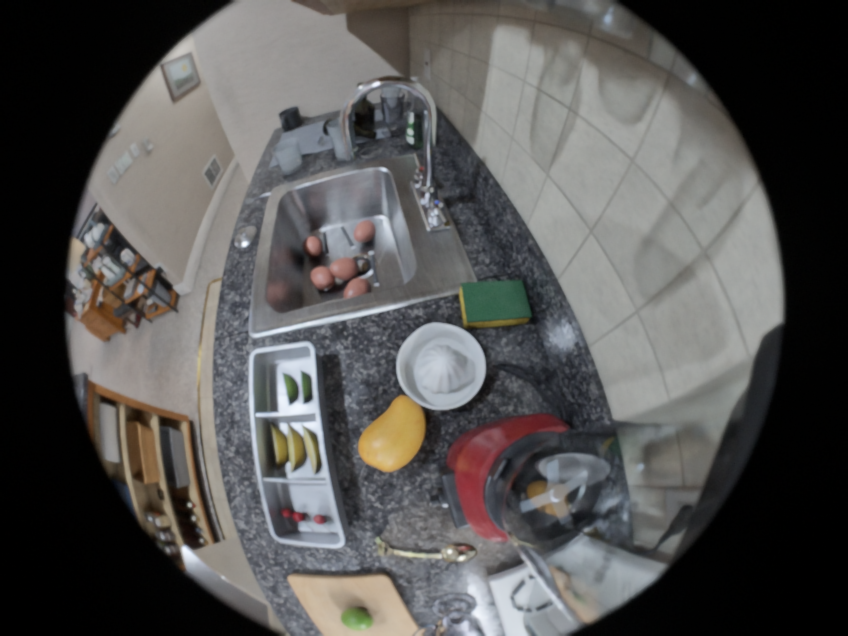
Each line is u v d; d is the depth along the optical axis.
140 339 1.305
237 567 0.357
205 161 1.667
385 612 0.185
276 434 0.324
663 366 0.179
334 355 0.407
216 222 1.874
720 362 0.106
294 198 0.630
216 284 1.549
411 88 0.306
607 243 0.239
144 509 0.406
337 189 0.657
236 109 0.689
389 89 0.874
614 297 0.246
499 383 0.388
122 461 0.391
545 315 0.392
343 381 0.388
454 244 0.507
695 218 0.117
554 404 0.365
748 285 0.074
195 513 0.712
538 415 0.270
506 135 0.370
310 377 0.380
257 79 0.614
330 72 0.722
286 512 0.265
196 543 0.591
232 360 0.394
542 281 0.381
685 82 0.060
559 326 0.356
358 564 0.246
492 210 0.493
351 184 0.657
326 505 0.293
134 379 1.134
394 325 0.432
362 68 0.748
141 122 0.624
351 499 0.303
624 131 0.157
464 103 0.470
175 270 1.334
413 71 0.742
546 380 0.388
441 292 0.456
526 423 0.257
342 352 0.410
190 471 0.845
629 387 0.232
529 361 0.403
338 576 0.224
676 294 0.156
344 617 0.153
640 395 0.212
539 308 0.407
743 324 0.082
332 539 0.247
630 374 0.230
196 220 1.624
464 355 0.404
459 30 0.332
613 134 0.172
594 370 0.293
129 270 0.889
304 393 0.357
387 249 0.718
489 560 0.251
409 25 0.576
